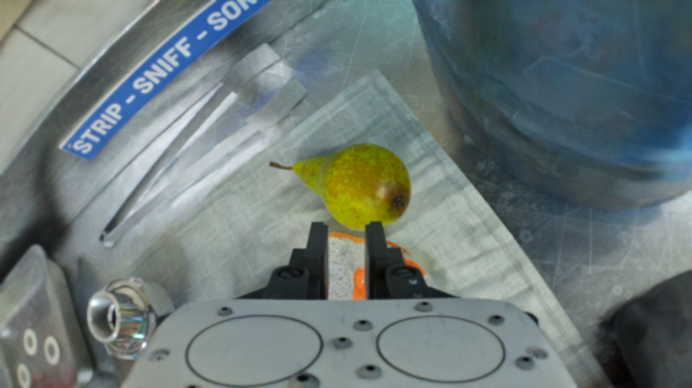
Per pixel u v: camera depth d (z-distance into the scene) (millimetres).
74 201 396
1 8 203
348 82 352
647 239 249
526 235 278
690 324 216
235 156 366
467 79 322
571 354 245
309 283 147
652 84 273
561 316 255
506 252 278
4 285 381
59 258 410
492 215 288
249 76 382
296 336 92
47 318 390
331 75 359
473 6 338
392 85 339
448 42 335
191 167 354
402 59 343
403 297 127
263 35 378
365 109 339
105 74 308
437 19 345
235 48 372
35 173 333
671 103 265
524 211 283
